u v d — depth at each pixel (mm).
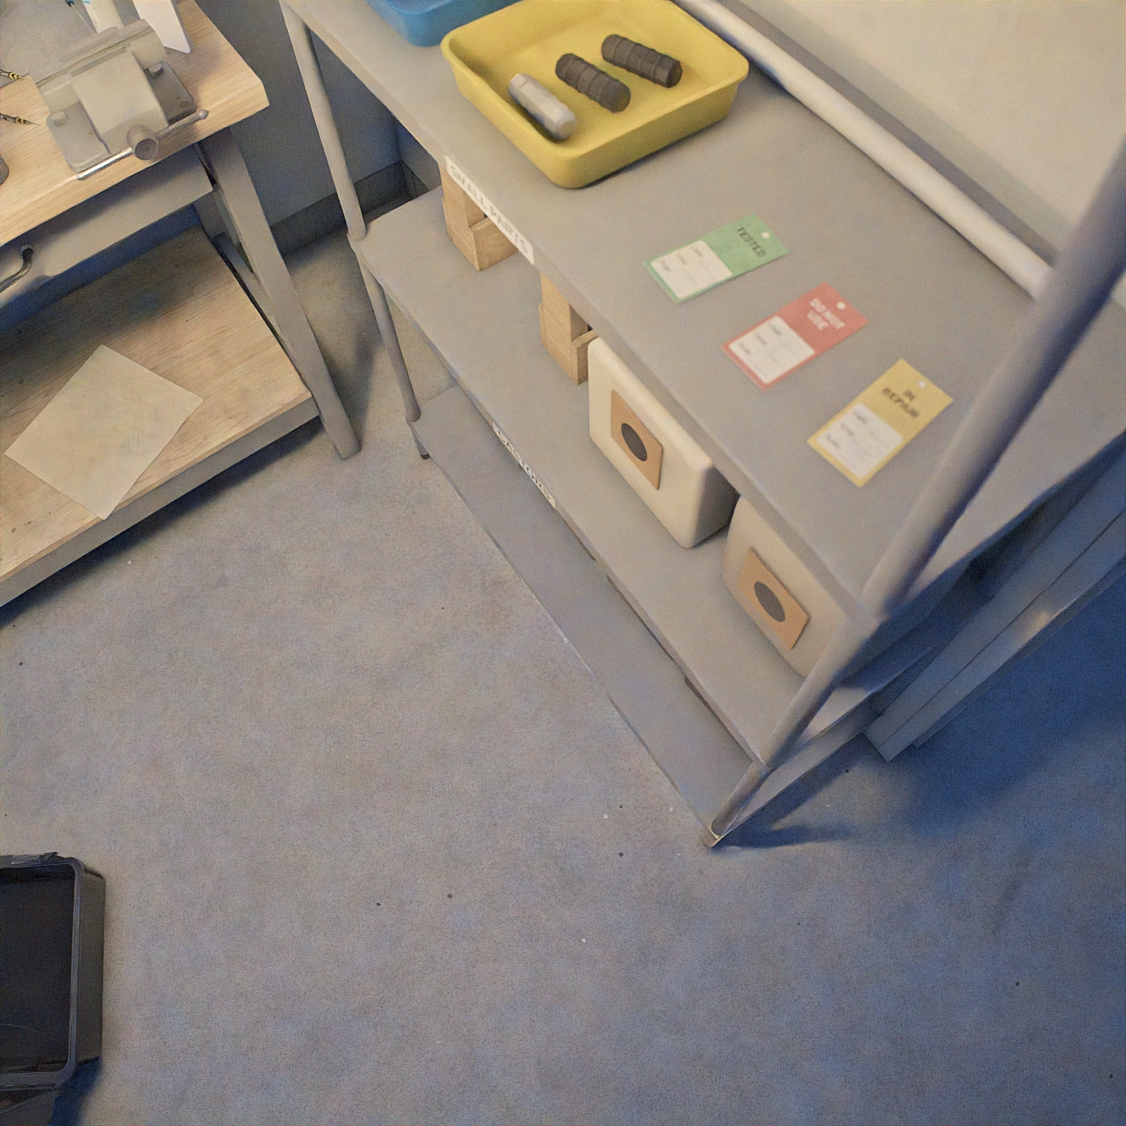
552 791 1602
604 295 728
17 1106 1156
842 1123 1350
